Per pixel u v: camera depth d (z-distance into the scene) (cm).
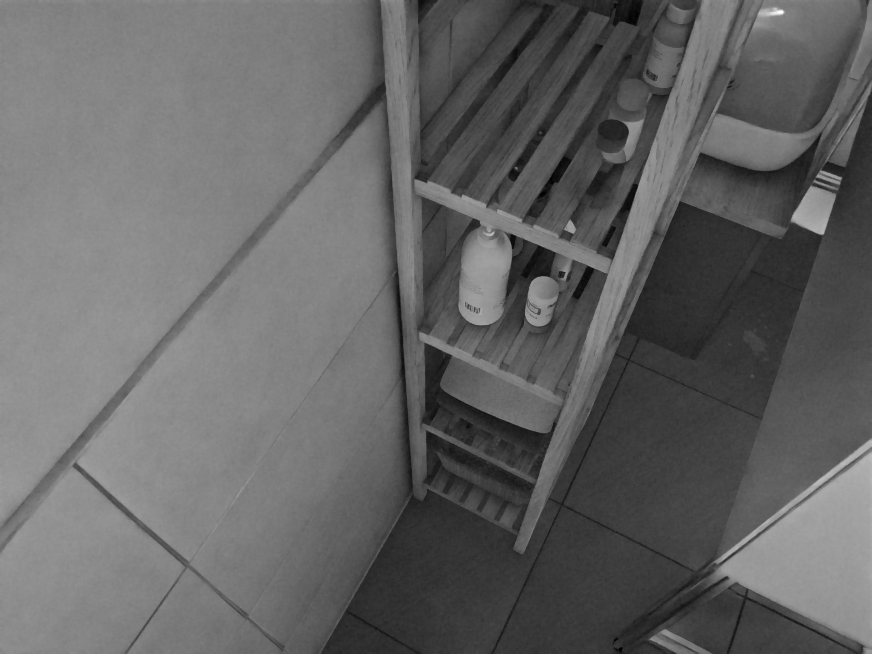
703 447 185.0
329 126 69.7
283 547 107.1
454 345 109.6
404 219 88.9
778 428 95.2
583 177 82.0
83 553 60.6
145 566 71.4
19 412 48.3
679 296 152.6
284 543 106.8
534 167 82.7
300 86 62.3
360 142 75.2
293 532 108.4
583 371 95.6
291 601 122.9
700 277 145.3
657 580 167.8
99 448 56.6
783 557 84.7
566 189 81.0
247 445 81.0
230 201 60.2
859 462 64.0
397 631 161.8
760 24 150.4
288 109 62.2
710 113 87.6
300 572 120.5
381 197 86.0
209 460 74.2
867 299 81.7
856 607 85.3
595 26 96.0
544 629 162.2
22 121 39.4
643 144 84.7
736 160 127.6
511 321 111.0
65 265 46.6
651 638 141.1
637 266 75.2
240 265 63.8
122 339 54.9
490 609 164.3
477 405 130.8
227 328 66.6
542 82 90.2
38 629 59.2
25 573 54.6
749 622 163.1
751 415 189.8
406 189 84.1
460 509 176.3
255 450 83.5
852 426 67.7
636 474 181.2
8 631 55.6
